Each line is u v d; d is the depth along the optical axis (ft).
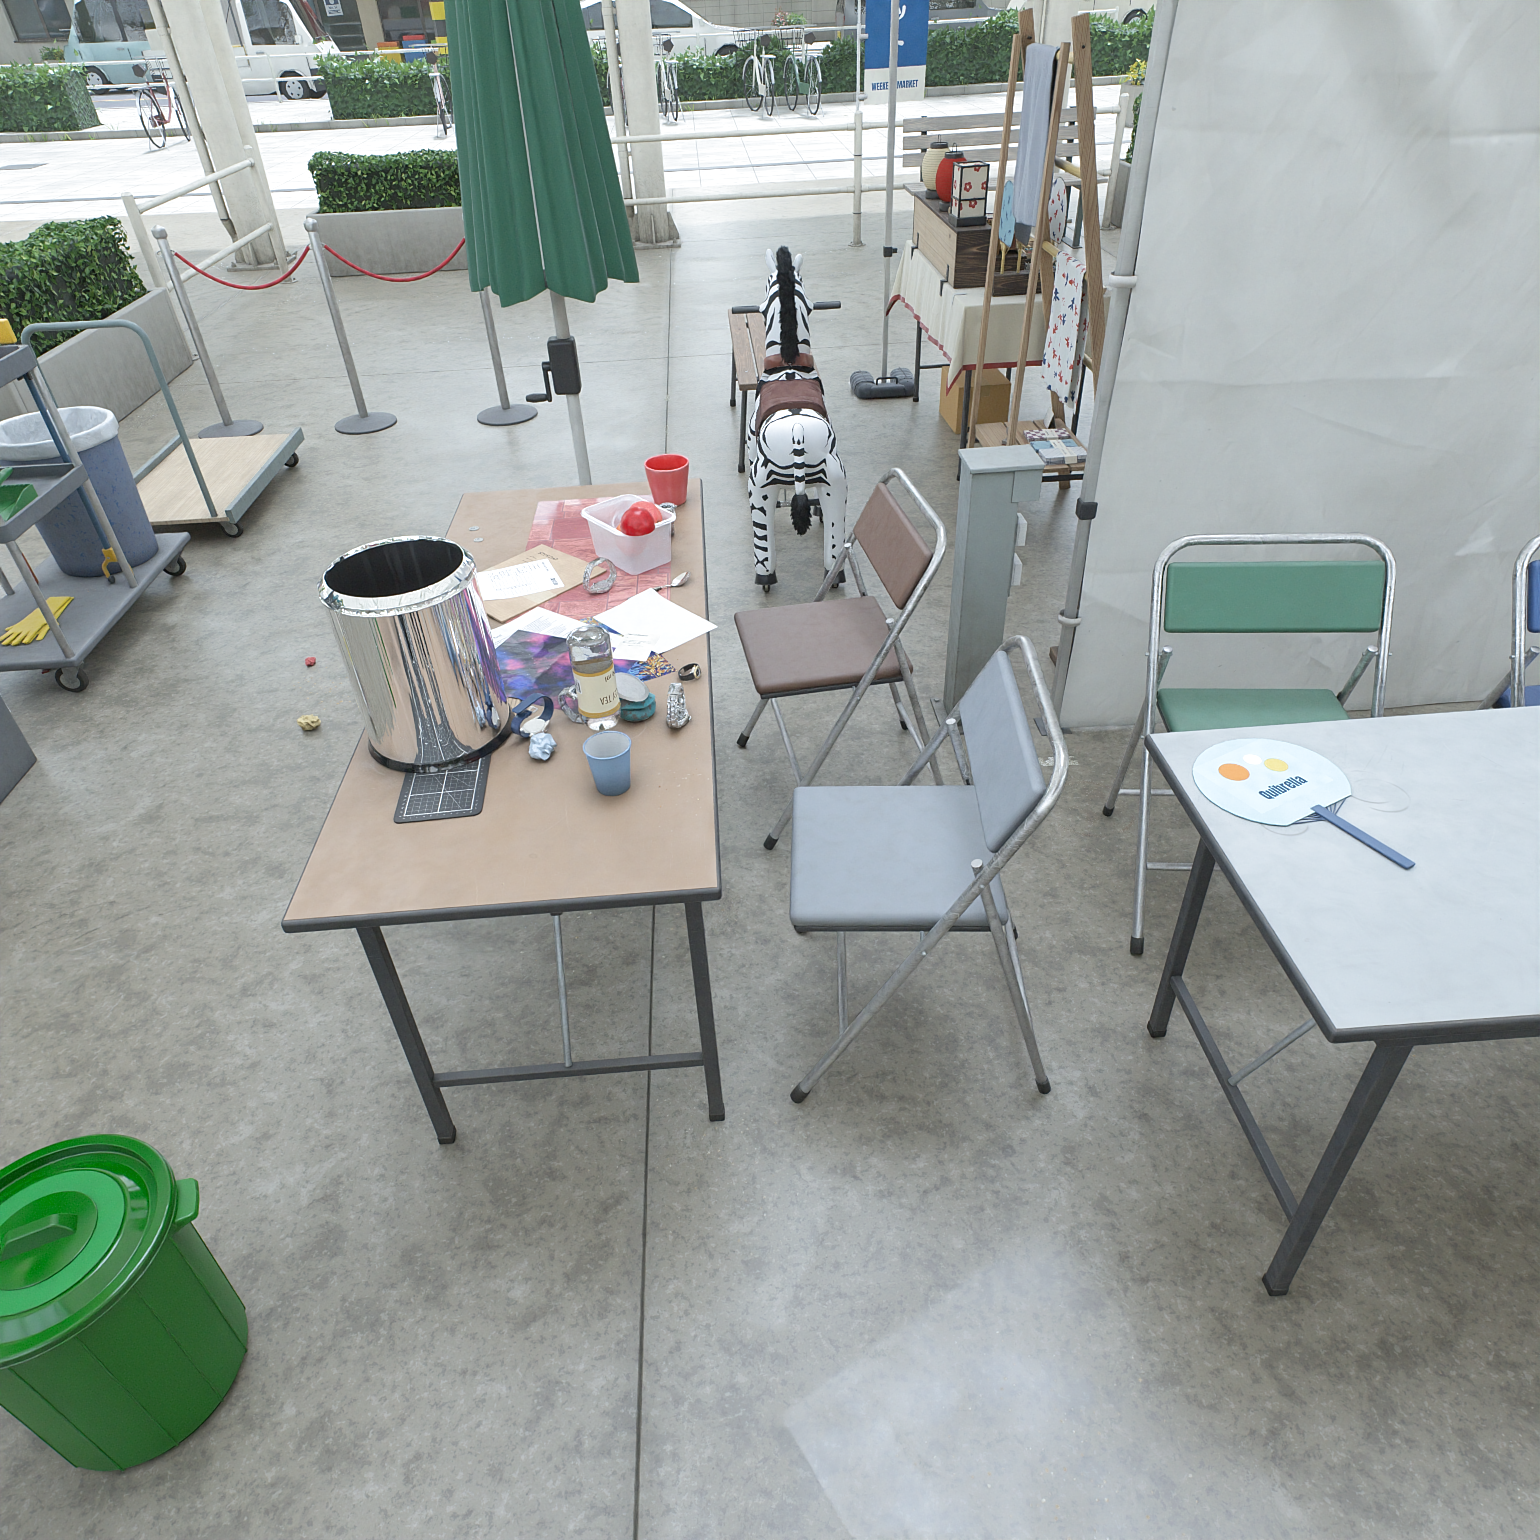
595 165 8.582
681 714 5.744
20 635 10.662
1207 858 5.781
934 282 14.019
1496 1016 3.949
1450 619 8.946
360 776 5.471
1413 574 8.650
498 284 8.683
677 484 7.990
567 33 8.080
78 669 10.587
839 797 6.495
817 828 6.267
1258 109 6.526
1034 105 10.611
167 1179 4.760
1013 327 12.721
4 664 10.294
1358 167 6.765
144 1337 4.618
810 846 6.140
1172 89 6.533
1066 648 8.962
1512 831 4.757
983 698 5.965
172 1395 4.874
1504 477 8.193
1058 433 12.581
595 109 8.484
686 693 5.978
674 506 7.613
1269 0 6.226
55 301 16.729
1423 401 7.736
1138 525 8.257
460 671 5.242
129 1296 4.480
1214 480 8.020
